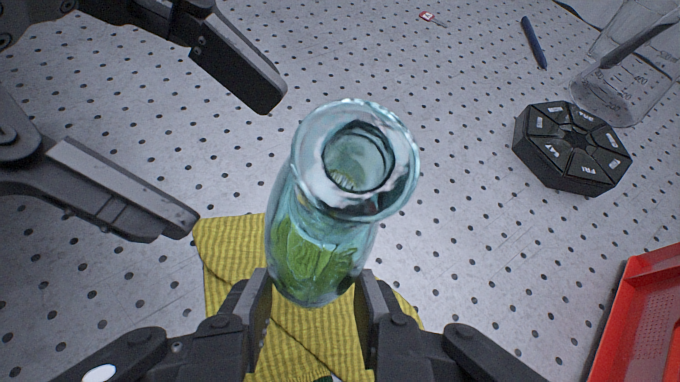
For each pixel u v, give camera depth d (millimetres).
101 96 308
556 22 528
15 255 224
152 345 74
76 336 205
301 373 206
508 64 442
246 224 243
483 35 472
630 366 222
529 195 324
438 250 276
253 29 397
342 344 215
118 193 78
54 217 242
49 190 72
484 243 287
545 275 280
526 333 250
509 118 382
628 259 291
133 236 82
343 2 462
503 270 276
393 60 408
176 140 295
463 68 422
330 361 209
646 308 247
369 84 376
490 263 277
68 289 218
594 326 261
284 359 205
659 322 227
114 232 86
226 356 72
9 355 195
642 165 374
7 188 72
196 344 75
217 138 303
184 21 109
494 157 345
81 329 207
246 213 267
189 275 235
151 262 235
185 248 244
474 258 277
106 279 225
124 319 214
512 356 78
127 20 109
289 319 219
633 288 275
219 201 269
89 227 242
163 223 86
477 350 79
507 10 524
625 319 258
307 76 367
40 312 209
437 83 402
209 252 232
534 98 411
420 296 253
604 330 252
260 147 305
